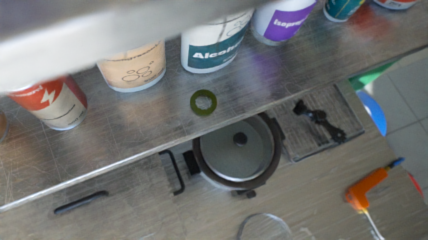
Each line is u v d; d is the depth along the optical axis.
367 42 0.490
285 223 0.822
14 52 0.091
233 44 0.407
